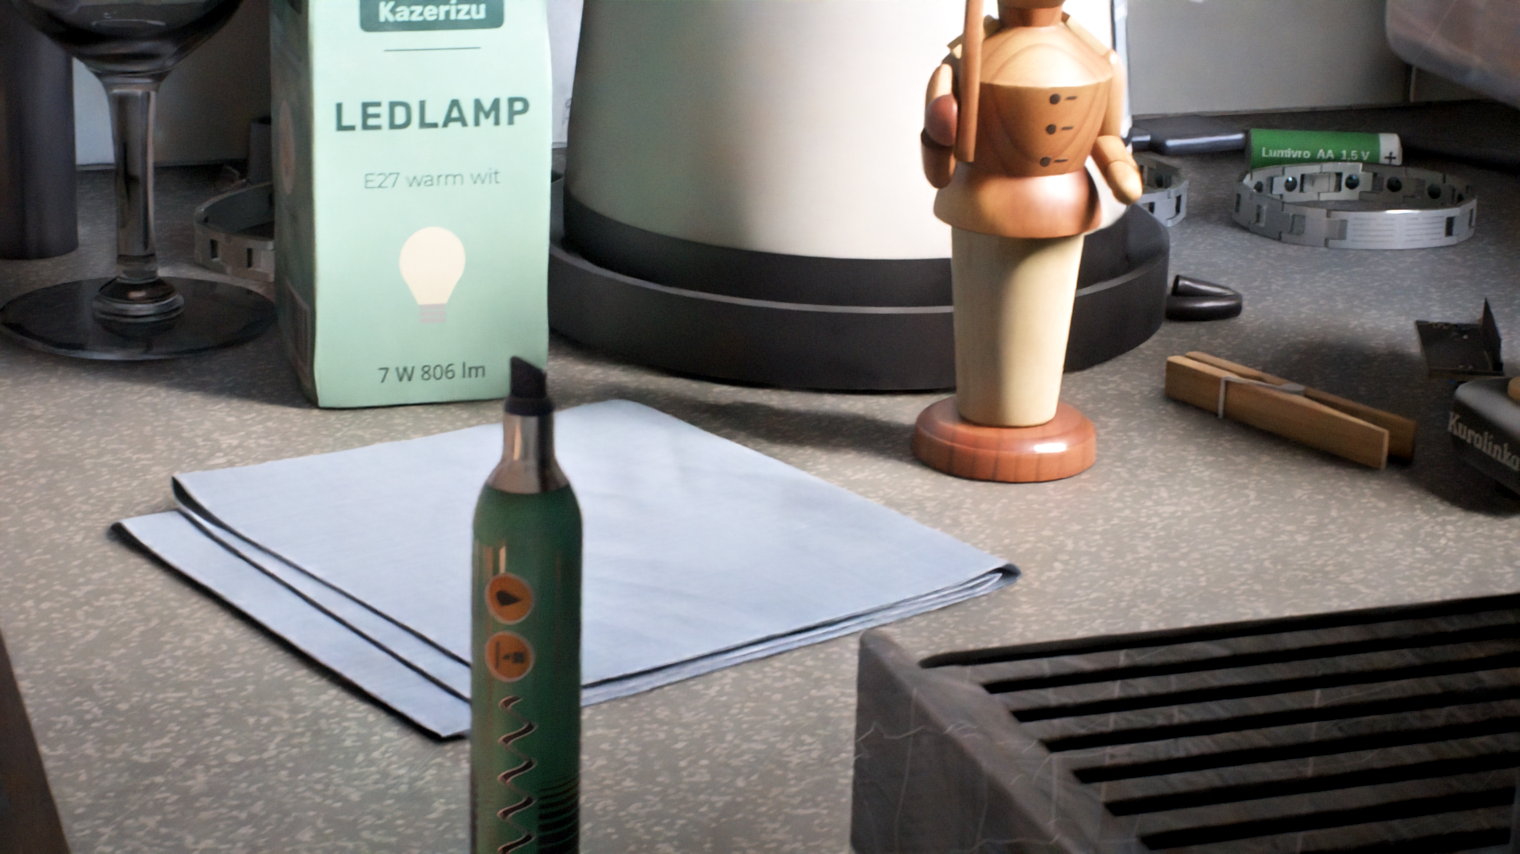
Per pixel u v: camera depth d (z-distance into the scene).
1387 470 0.779
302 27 0.772
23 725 0.624
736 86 0.818
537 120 0.787
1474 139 1.122
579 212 0.868
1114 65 0.754
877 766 0.512
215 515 0.706
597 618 0.659
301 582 0.676
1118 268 0.890
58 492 0.733
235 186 0.988
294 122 0.789
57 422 0.780
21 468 0.747
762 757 0.607
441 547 0.695
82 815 0.573
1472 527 0.742
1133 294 0.855
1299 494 0.760
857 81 0.811
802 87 0.813
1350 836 0.459
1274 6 1.133
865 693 0.515
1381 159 1.055
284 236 0.814
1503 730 0.502
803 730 0.619
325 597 0.668
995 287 0.754
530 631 0.480
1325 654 0.528
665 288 0.827
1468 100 1.173
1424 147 1.089
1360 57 1.151
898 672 0.502
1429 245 0.979
